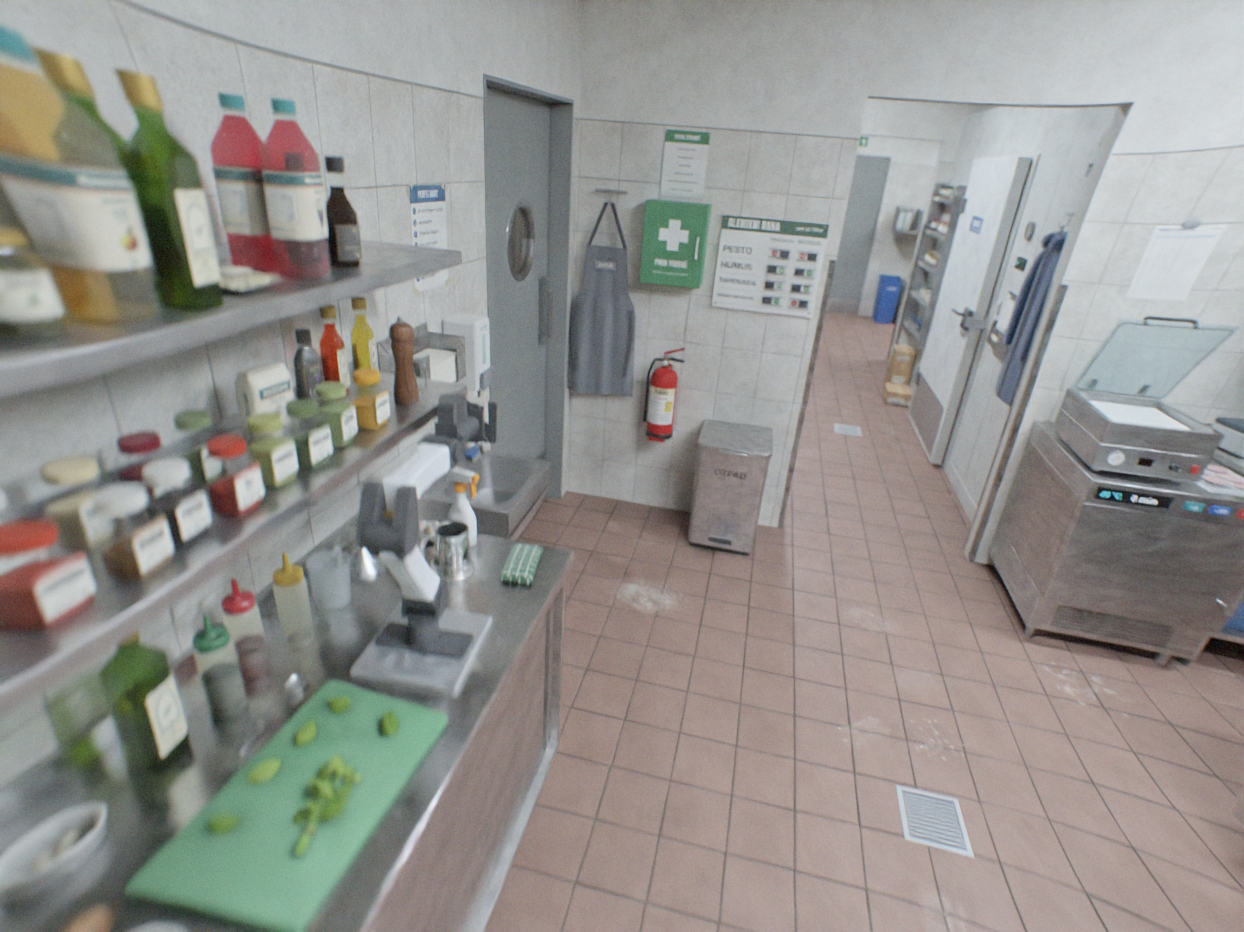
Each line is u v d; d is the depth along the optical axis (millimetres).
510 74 2313
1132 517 2600
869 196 8814
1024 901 1914
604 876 1870
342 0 1437
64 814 1022
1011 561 3202
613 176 3187
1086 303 2951
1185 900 2018
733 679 2623
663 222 3088
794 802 2136
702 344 3416
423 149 1845
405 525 1144
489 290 2417
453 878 1383
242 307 915
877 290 9130
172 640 1254
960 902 1886
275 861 974
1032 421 3204
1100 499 2600
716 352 3416
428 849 1221
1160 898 2005
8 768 1051
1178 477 2582
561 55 2764
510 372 3039
